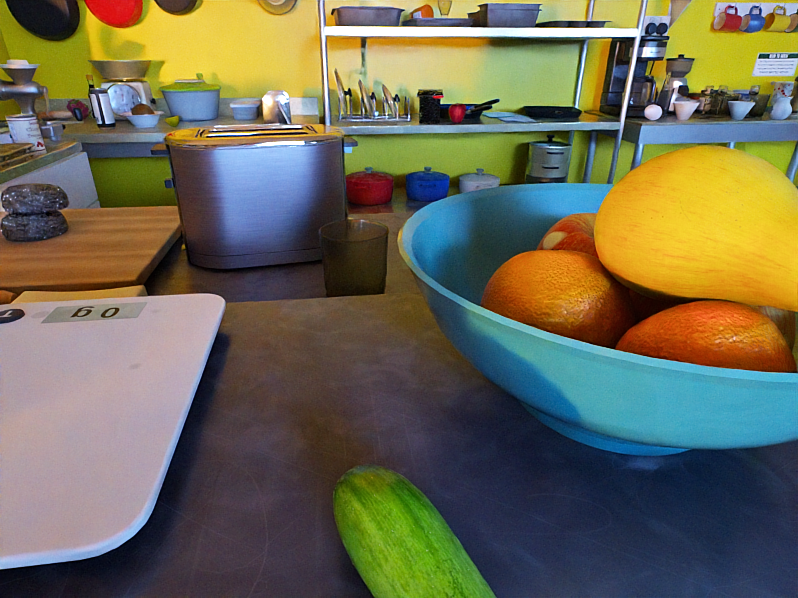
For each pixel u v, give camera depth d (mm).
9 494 206
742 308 187
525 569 196
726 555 202
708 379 156
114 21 2196
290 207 701
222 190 669
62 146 1657
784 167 3040
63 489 209
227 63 2405
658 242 196
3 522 194
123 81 2241
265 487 233
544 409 214
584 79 2660
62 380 278
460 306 198
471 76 2578
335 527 213
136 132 1952
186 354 301
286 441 260
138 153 2055
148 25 2298
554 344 172
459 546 172
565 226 301
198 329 329
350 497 189
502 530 212
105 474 216
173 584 191
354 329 366
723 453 253
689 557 201
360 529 177
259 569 196
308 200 704
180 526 214
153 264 686
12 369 287
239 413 280
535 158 2509
